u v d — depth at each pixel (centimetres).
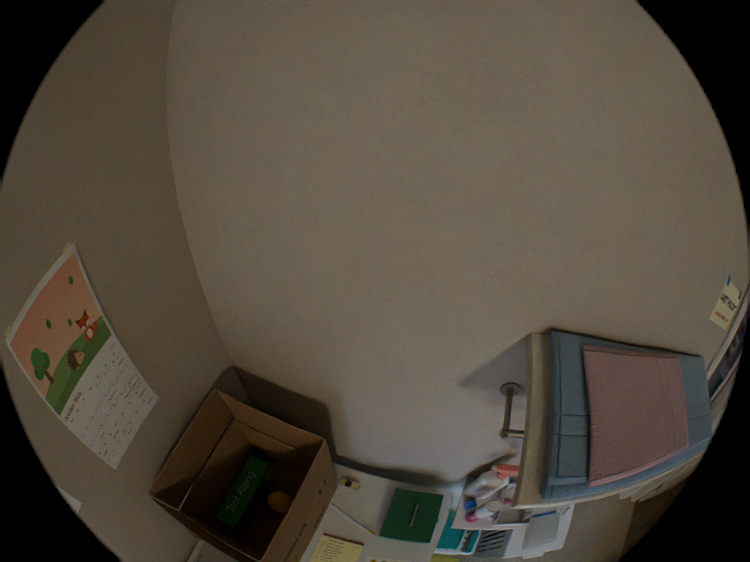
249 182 48.5
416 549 68.5
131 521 31.5
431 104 33.6
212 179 50.6
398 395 68.2
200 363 73.2
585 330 43.1
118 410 42.3
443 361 57.3
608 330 41.2
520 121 30.9
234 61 36.0
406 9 26.4
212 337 77.4
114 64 24.3
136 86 33.5
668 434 20.3
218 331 79.8
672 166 22.0
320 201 46.5
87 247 34.7
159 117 43.4
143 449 48.4
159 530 42.0
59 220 26.0
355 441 91.9
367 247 48.5
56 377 24.6
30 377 15.9
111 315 42.7
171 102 43.1
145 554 27.0
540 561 81.7
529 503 24.0
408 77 32.3
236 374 91.0
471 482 85.5
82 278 34.0
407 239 45.5
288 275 57.4
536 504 23.6
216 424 72.0
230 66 36.7
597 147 28.1
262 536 68.4
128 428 44.5
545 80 26.3
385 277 50.6
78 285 33.0
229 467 77.5
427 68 30.9
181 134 46.8
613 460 22.3
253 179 47.9
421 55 30.1
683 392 25.1
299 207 48.2
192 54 36.0
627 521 69.0
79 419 28.7
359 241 48.3
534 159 32.9
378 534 74.7
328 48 32.4
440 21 26.3
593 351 37.7
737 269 15.7
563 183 32.9
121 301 45.3
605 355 36.9
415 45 29.4
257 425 75.6
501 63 27.3
